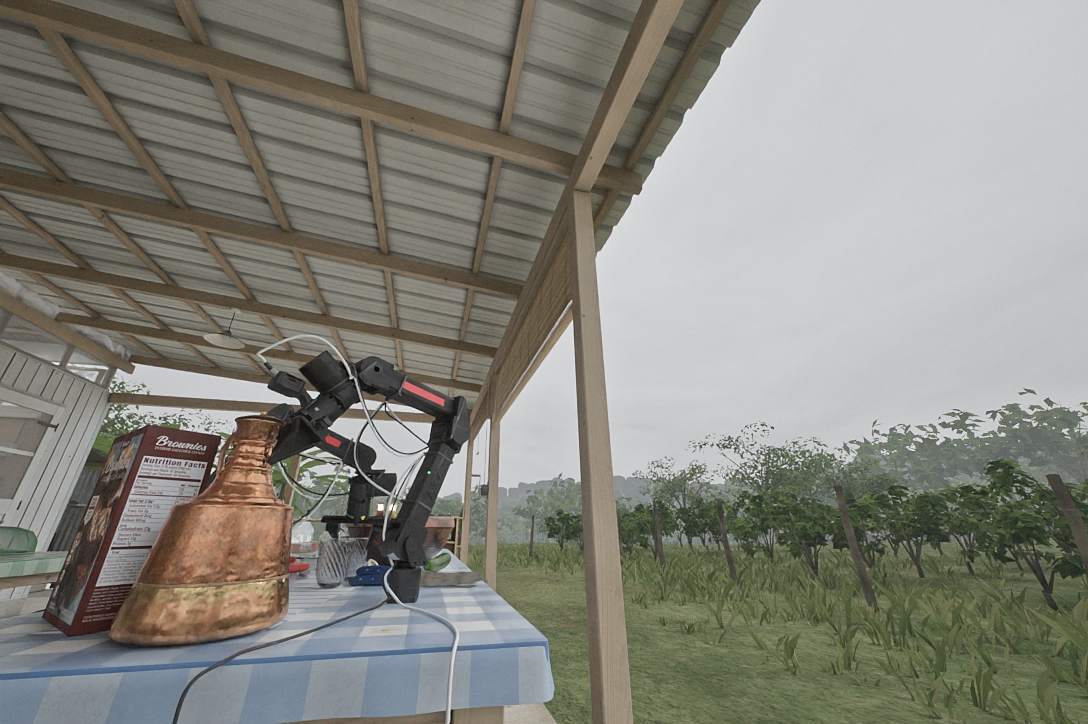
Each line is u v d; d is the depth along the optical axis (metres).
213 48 1.640
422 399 0.883
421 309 3.596
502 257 2.806
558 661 2.864
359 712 0.435
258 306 3.590
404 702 0.445
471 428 5.792
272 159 2.198
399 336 3.808
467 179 2.198
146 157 2.229
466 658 0.480
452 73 1.696
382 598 0.789
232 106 1.883
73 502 5.999
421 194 2.328
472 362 4.601
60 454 4.415
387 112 1.740
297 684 0.433
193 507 0.525
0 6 1.479
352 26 1.526
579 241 1.698
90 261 3.340
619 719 1.068
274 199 2.414
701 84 1.644
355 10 1.481
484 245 2.688
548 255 2.185
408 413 5.818
